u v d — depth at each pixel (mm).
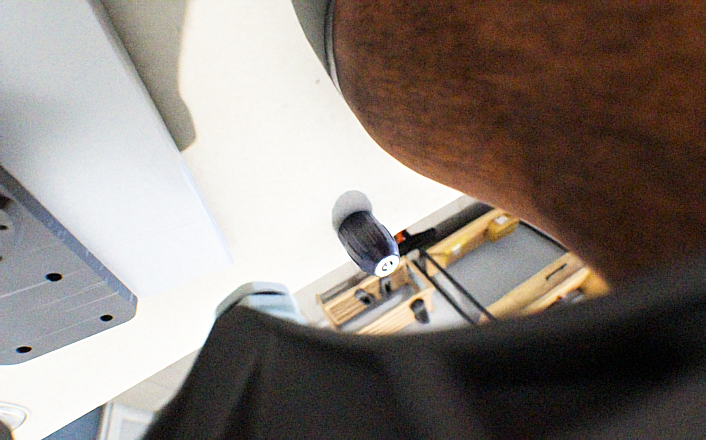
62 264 134
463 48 71
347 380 52
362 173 225
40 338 150
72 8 97
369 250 216
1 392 188
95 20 101
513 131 70
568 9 53
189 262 177
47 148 115
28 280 131
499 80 67
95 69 108
